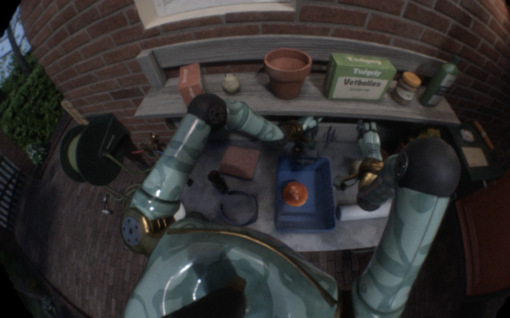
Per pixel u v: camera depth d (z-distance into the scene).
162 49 0.508
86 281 1.079
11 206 1.171
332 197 0.581
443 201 0.120
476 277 0.750
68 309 0.800
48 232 1.291
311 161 0.783
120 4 0.367
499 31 0.218
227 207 0.689
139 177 1.726
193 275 0.174
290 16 0.445
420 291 0.984
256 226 0.645
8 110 1.177
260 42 0.499
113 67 0.571
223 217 0.641
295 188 0.653
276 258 0.189
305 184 0.721
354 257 1.250
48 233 1.284
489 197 0.886
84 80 0.600
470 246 0.991
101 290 1.061
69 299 0.899
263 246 0.201
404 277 0.131
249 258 0.183
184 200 0.708
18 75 3.933
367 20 0.422
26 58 4.279
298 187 0.655
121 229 0.234
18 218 1.278
